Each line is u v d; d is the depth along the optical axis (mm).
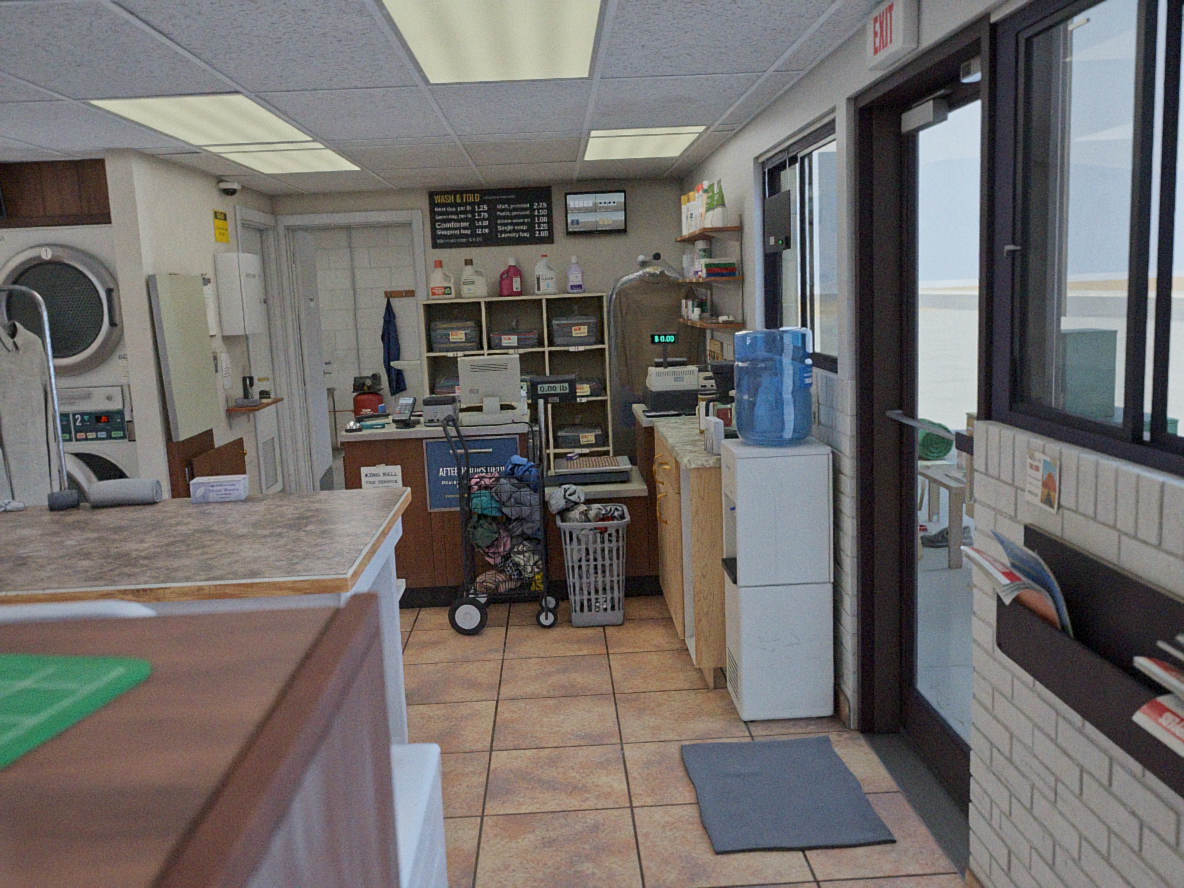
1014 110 2214
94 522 3208
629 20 2909
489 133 4890
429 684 4207
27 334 3886
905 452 3370
